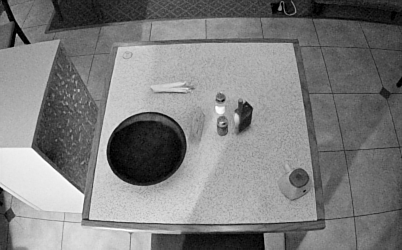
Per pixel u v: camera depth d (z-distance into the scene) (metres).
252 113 1.163
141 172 1.061
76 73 1.440
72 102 1.394
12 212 1.794
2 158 1.118
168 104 1.203
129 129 1.112
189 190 1.044
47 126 1.158
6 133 1.065
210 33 2.368
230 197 1.024
